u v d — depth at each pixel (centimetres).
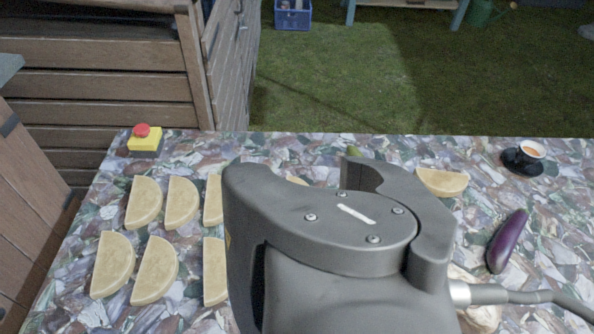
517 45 317.4
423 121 232.3
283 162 89.4
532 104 252.2
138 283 62.7
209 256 67.1
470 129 229.0
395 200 13.1
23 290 76.2
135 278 66.2
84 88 99.2
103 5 80.1
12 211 72.7
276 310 9.9
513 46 315.4
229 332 60.4
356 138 97.3
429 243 10.2
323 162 90.2
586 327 63.8
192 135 94.8
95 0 79.2
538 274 71.0
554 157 96.0
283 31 311.2
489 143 98.7
